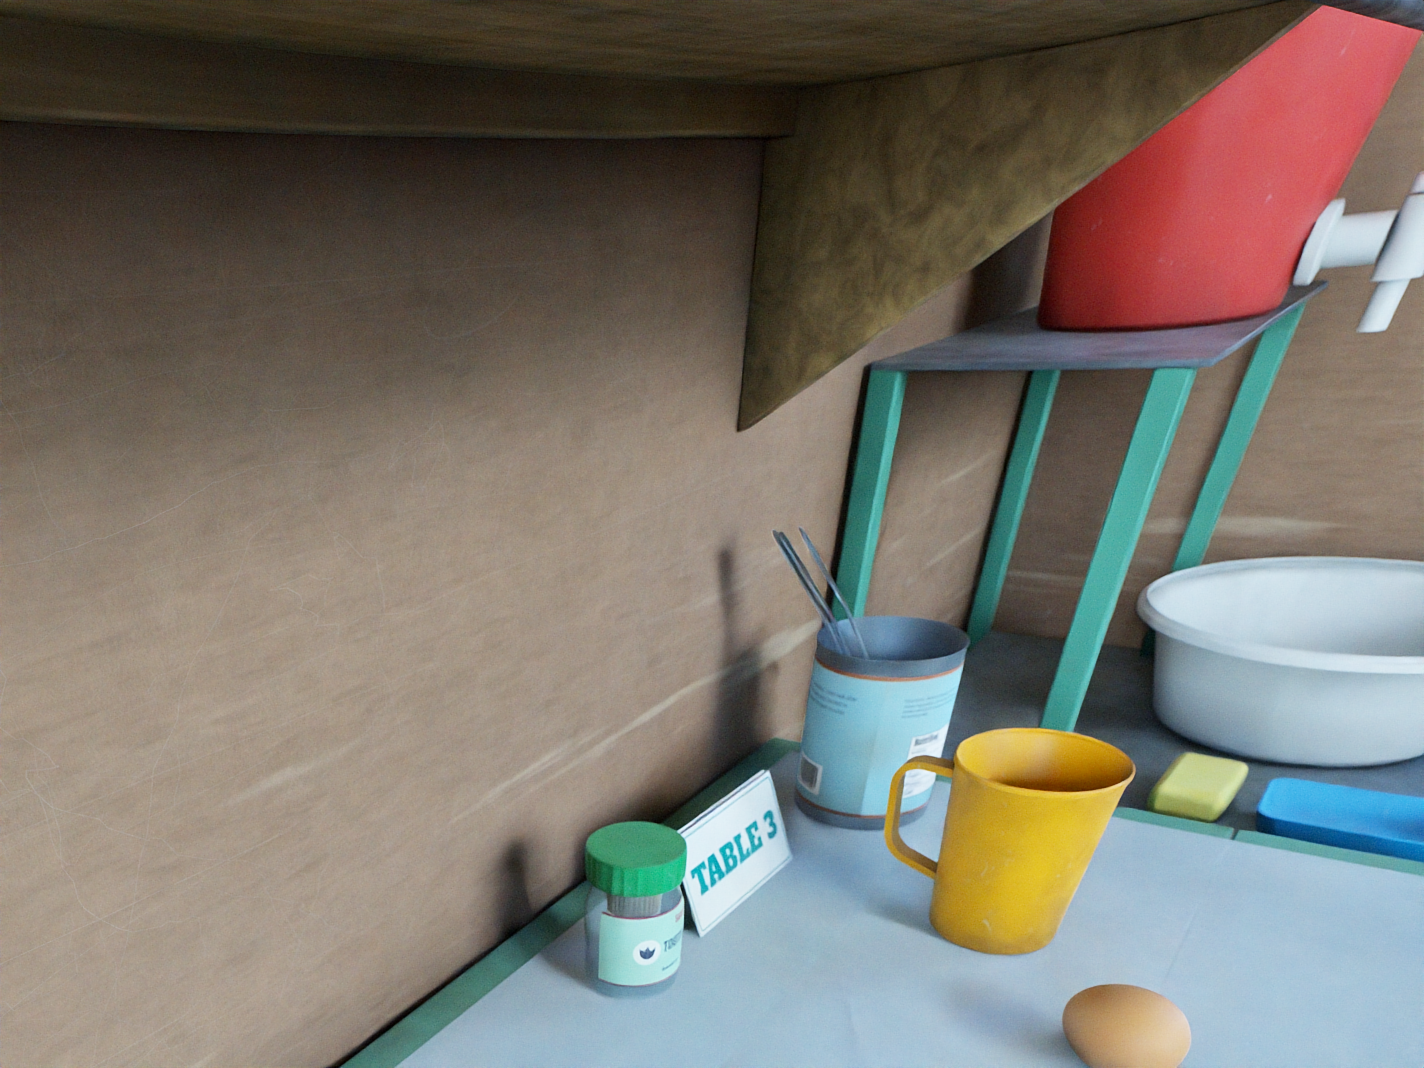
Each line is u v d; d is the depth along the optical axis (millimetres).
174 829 375
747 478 622
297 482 365
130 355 304
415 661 445
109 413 305
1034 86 453
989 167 473
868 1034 493
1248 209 660
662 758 663
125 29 259
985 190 478
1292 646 932
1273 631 932
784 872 618
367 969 495
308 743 412
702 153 482
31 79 252
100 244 288
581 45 317
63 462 299
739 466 609
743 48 351
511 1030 509
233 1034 437
